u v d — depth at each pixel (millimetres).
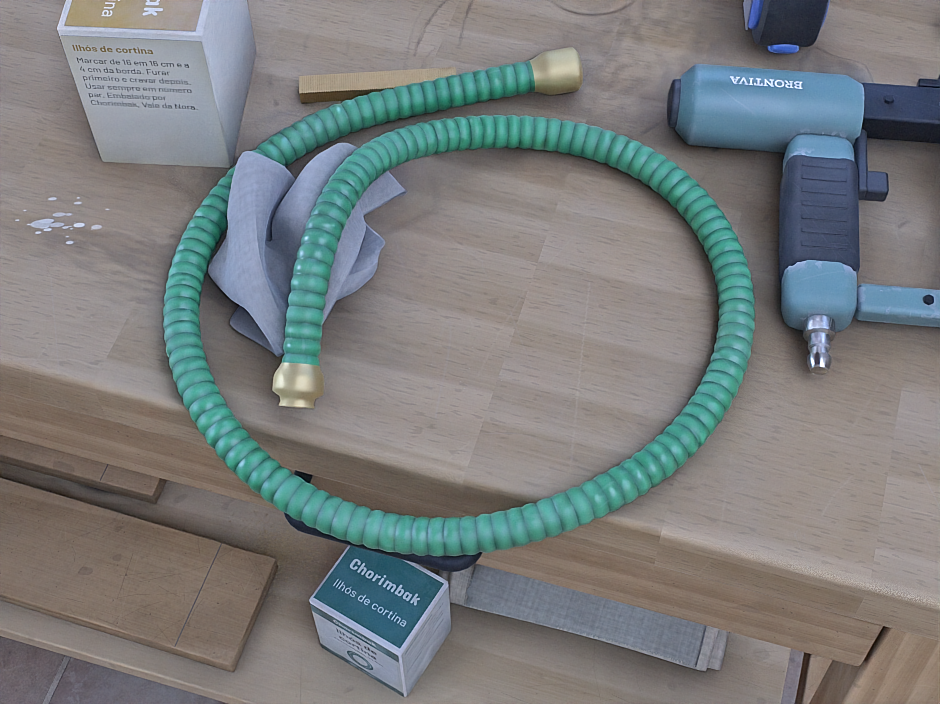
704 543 642
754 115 733
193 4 694
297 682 1191
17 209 749
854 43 807
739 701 1178
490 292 716
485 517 637
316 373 661
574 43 809
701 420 655
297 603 1229
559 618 1186
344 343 701
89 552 1238
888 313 685
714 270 709
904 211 741
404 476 672
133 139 749
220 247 719
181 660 1203
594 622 1184
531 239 734
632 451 666
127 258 731
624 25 816
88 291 720
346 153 724
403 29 817
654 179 737
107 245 735
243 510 1278
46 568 1230
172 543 1242
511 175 757
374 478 683
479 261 727
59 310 714
